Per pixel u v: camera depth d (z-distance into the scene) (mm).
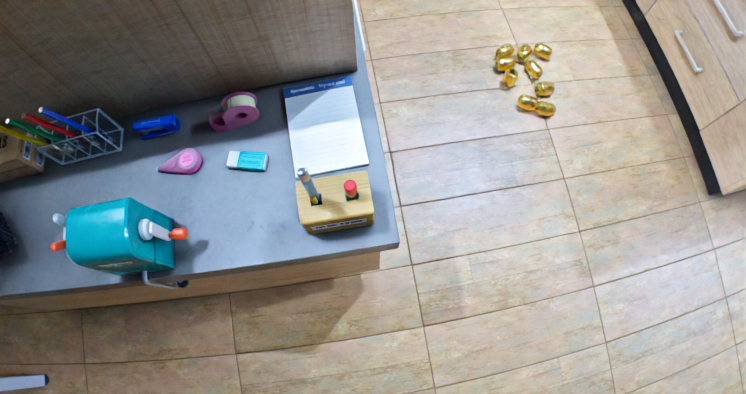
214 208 550
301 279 926
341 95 597
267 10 456
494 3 1372
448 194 1149
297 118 585
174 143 581
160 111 598
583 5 1384
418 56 1292
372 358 1012
